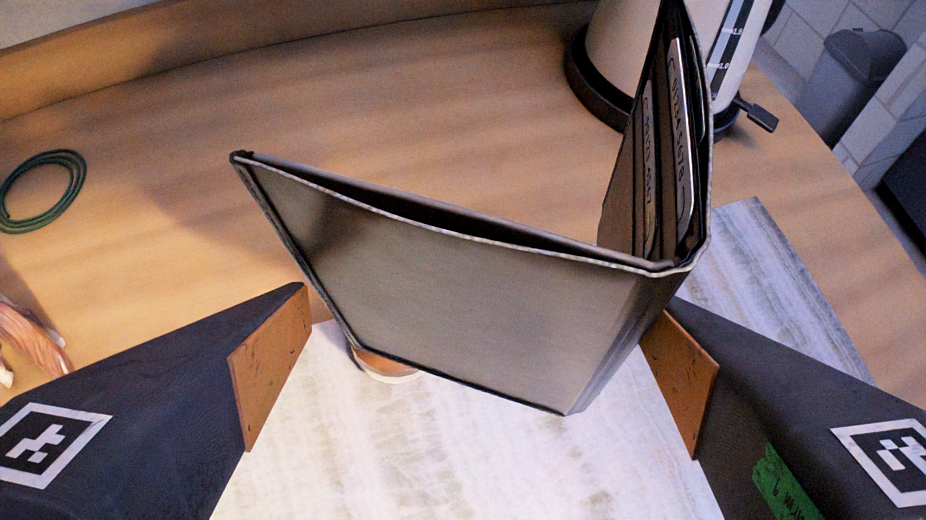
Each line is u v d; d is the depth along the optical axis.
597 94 0.464
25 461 0.060
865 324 0.387
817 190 0.464
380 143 0.439
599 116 0.476
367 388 0.328
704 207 0.094
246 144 0.428
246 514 0.280
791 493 0.066
